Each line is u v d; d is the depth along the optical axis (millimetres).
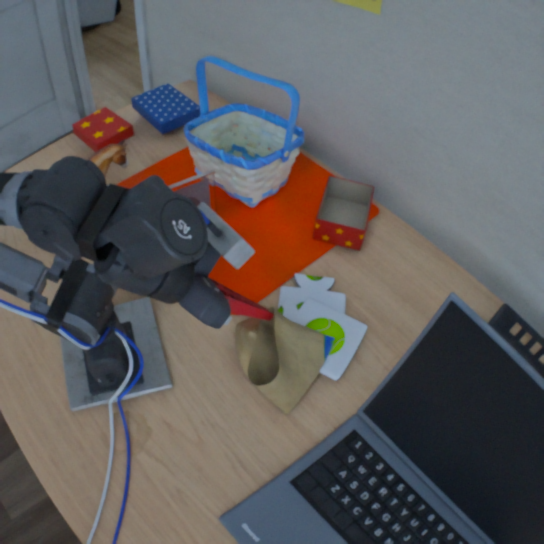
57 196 328
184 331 644
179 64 1106
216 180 777
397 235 774
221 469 527
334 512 481
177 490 505
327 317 650
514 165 566
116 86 2411
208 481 516
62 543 1006
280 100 895
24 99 1785
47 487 485
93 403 556
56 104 1940
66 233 335
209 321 433
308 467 518
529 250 622
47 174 343
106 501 485
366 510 484
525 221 602
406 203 792
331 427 567
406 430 504
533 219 587
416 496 492
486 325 394
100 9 2869
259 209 791
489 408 409
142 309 649
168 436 549
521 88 485
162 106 904
